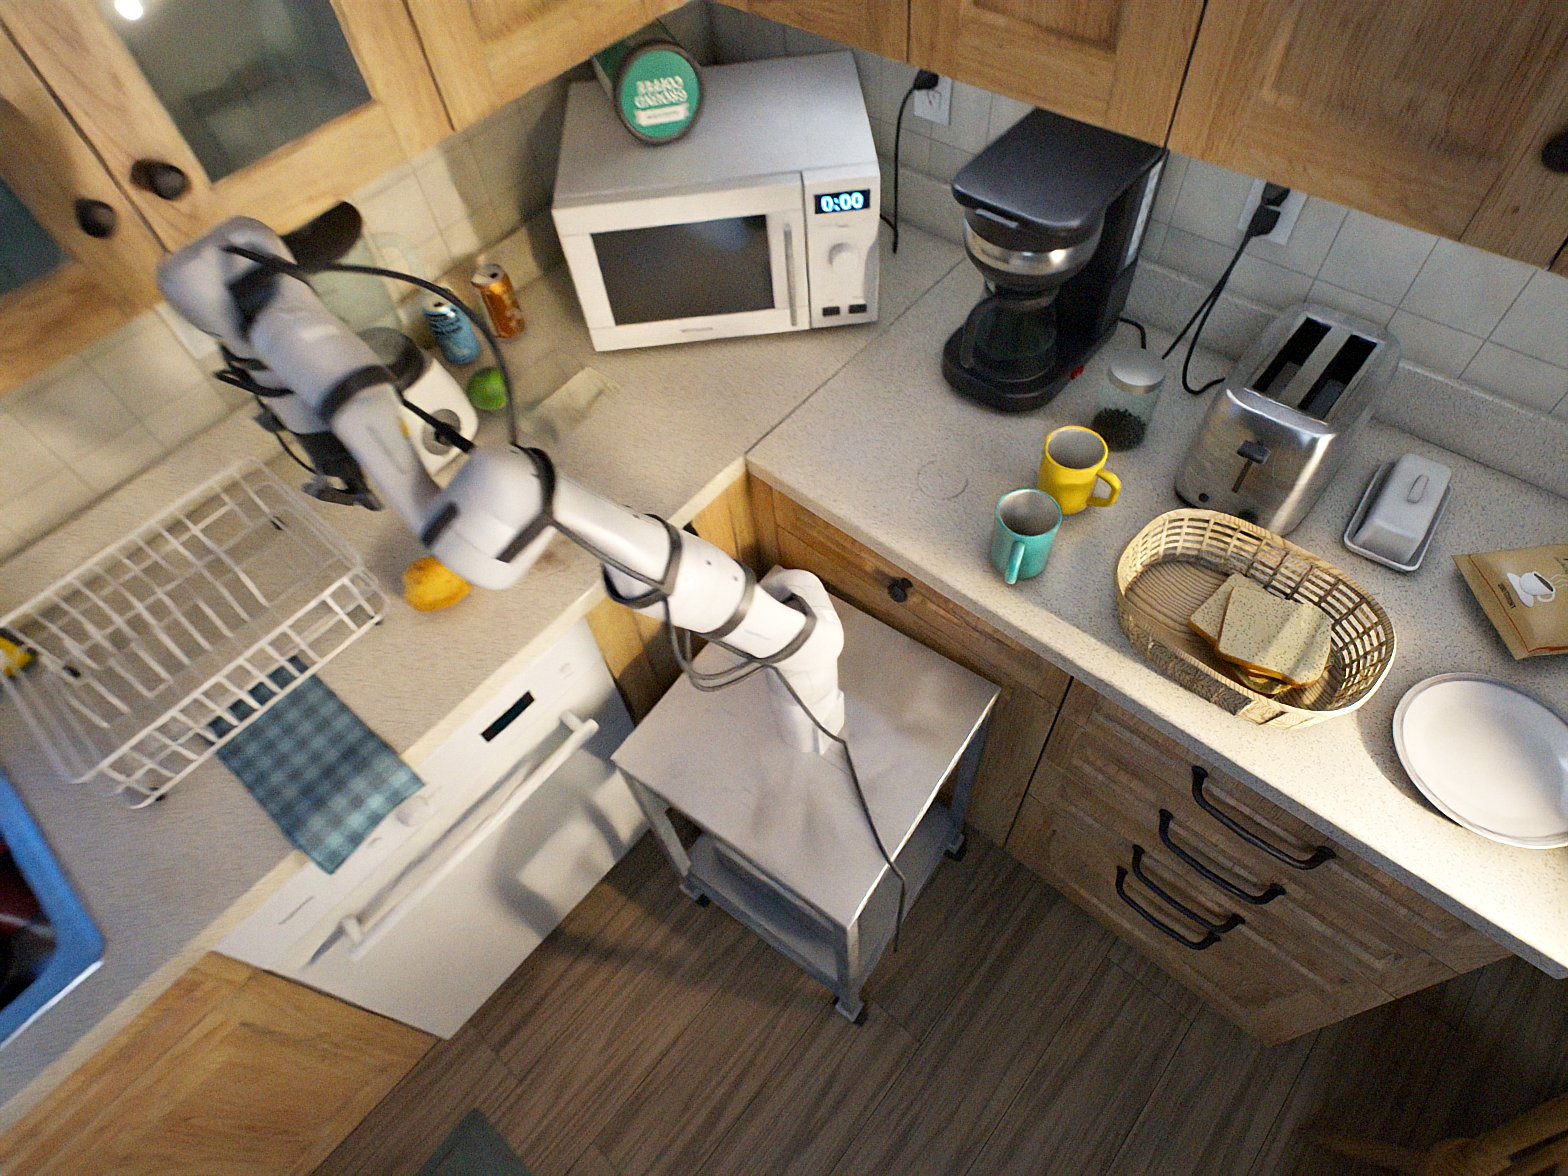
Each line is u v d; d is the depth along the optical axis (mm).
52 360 897
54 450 1221
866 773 1241
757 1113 1652
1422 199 818
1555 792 966
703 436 1399
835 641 1027
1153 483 1267
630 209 1304
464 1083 1724
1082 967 1745
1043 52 970
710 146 1358
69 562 1298
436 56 1030
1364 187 844
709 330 1489
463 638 1219
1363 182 841
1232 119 884
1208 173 1244
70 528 1276
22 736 1190
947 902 1838
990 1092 1639
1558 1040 1606
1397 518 1130
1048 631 1145
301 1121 1454
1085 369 1408
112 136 842
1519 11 694
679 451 1385
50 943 1218
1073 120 1212
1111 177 1131
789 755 1267
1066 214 1096
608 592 864
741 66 1490
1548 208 759
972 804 1762
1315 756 1021
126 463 1301
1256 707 1006
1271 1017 1460
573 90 1494
